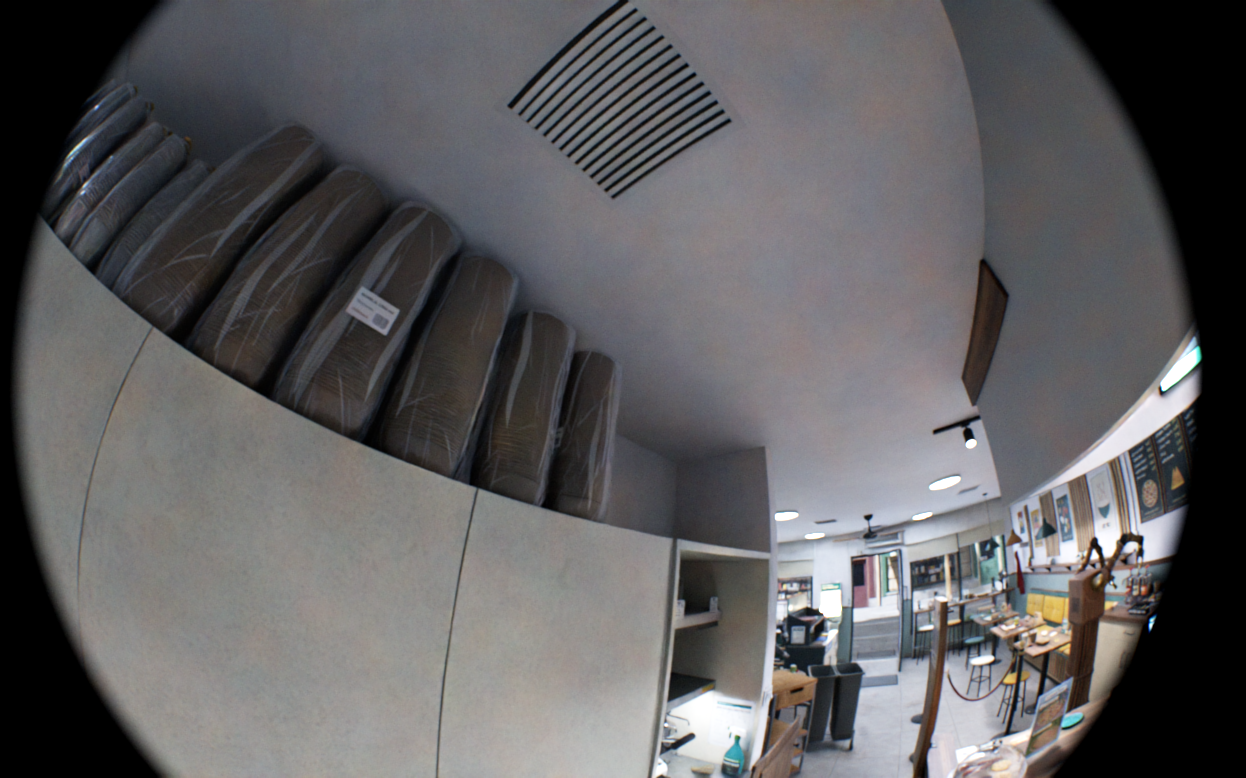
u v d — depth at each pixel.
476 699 0.398
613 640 0.647
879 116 0.385
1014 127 0.181
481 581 0.498
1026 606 1.816
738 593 1.446
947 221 0.508
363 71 0.386
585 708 0.526
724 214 0.673
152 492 0.162
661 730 0.635
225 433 0.274
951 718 1.090
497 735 0.385
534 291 0.953
